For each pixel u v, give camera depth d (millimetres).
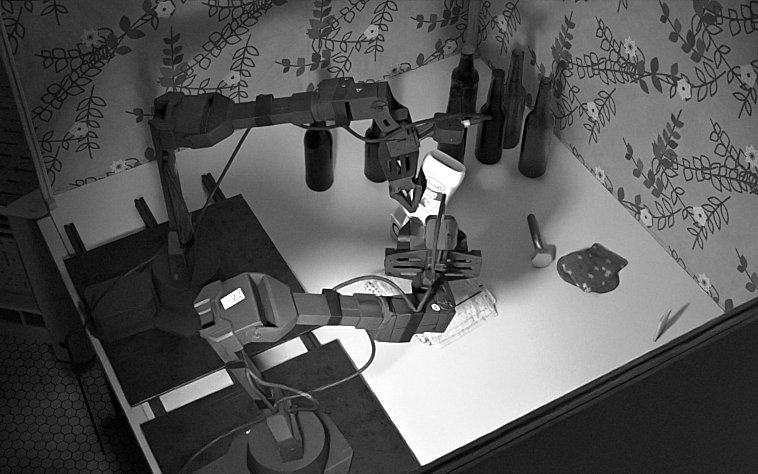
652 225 2142
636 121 2065
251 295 1419
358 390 1859
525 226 2165
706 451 1422
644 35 1947
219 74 2207
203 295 1437
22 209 2471
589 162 2267
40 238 2461
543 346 1963
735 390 1312
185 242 1830
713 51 1796
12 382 2836
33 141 2056
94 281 2011
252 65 2236
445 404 1874
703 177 1941
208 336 1394
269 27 2190
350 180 2244
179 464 1752
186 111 1673
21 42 1916
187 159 2276
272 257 2061
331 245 2120
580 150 2282
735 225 1908
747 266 1918
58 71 1999
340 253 2106
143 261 2047
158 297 1967
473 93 2313
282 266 2046
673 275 2085
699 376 1212
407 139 1667
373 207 2192
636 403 1166
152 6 2009
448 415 1859
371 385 1898
